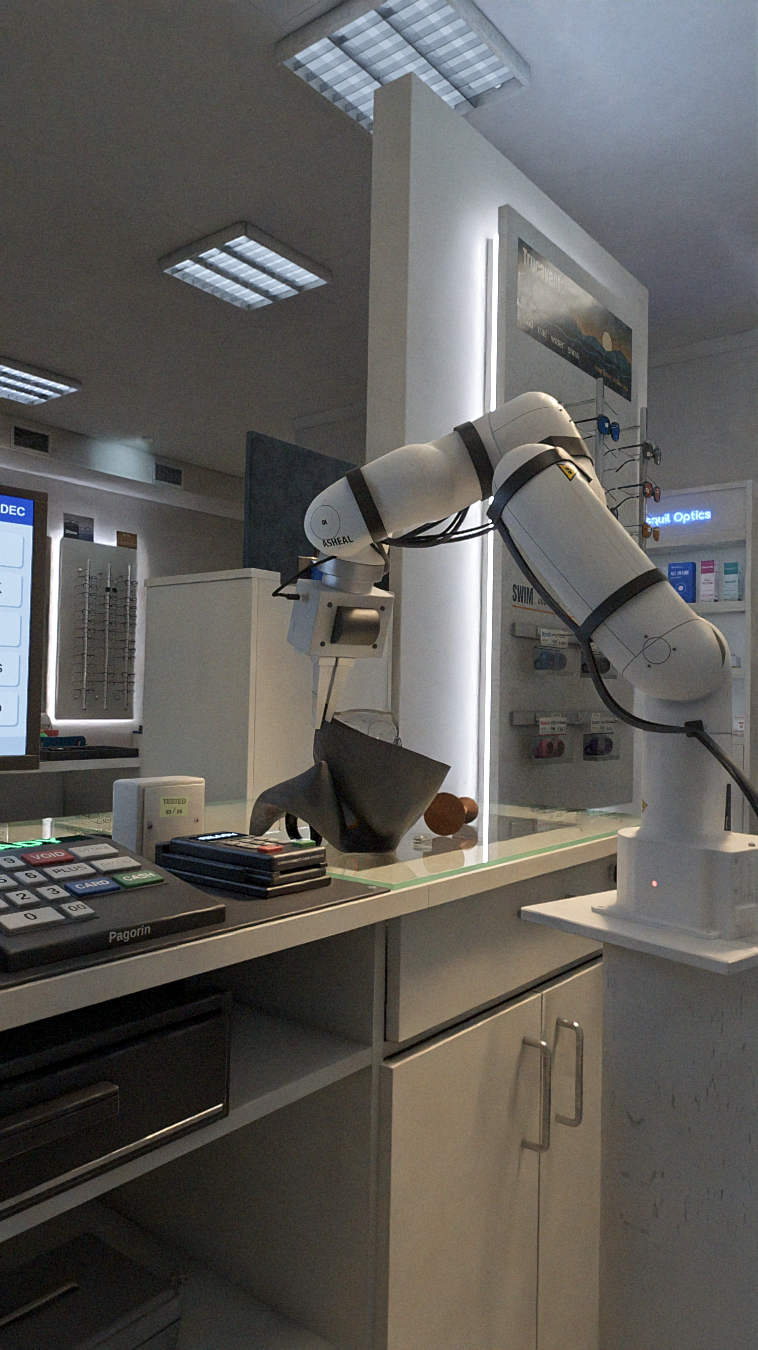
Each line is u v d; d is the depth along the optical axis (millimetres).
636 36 2906
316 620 1034
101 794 3243
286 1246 1007
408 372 2154
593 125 3359
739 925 771
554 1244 1213
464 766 2339
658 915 813
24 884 728
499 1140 1104
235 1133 1064
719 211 3927
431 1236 991
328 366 5869
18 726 1063
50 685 7930
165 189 3847
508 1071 1121
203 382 6220
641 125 3353
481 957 1073
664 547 5258
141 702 8681
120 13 2855
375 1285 943
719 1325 779
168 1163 1136
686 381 5445
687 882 791
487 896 1083
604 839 1306
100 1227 1161
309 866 922
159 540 8851
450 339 2293
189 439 7623
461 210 2334
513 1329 1129
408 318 2155
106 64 3088
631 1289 808
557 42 2940
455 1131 1029
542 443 901
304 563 1112
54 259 4492
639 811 3222
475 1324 1060
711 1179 782
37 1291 910
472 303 2374
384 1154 941
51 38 2970
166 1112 710
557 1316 1220
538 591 823
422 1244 978
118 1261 961
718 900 779
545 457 812
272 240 4209
